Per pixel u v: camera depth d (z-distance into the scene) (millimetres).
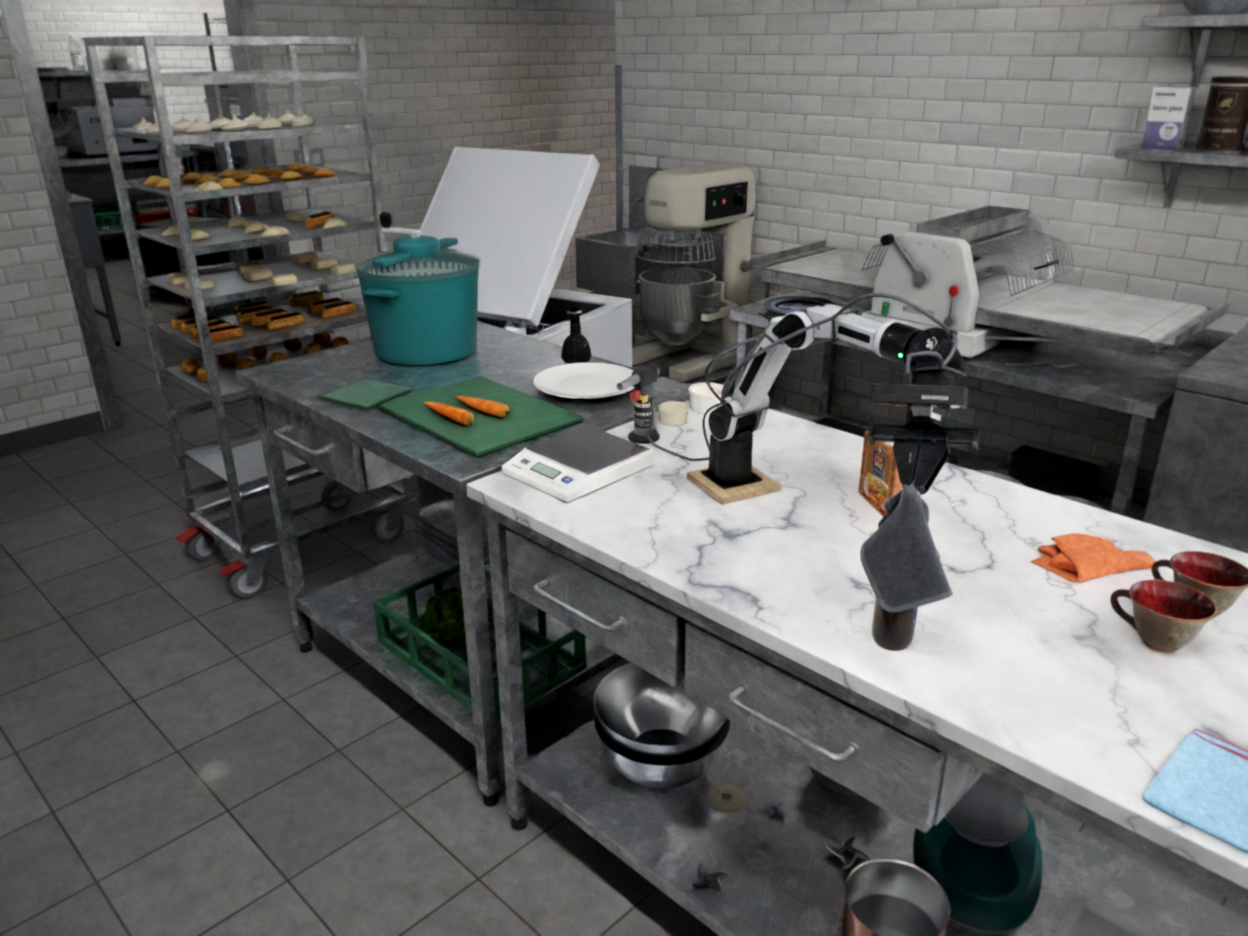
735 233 4055
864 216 3825
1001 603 1468
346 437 2184
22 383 4259
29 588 3238
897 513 1278
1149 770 1131
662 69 4323
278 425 2481
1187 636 1310
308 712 2631
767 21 3873
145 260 6983
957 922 1754
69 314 4315
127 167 8427
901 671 1311
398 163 5282
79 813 2289
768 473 1914
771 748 2195
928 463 1305
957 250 2887
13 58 3893
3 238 4048
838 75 3724
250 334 3031
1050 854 1905
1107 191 3166
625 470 1882
